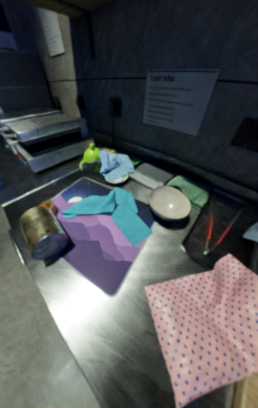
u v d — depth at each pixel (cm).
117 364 17.8
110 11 40.8
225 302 22.8
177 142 51.7
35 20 66.3
